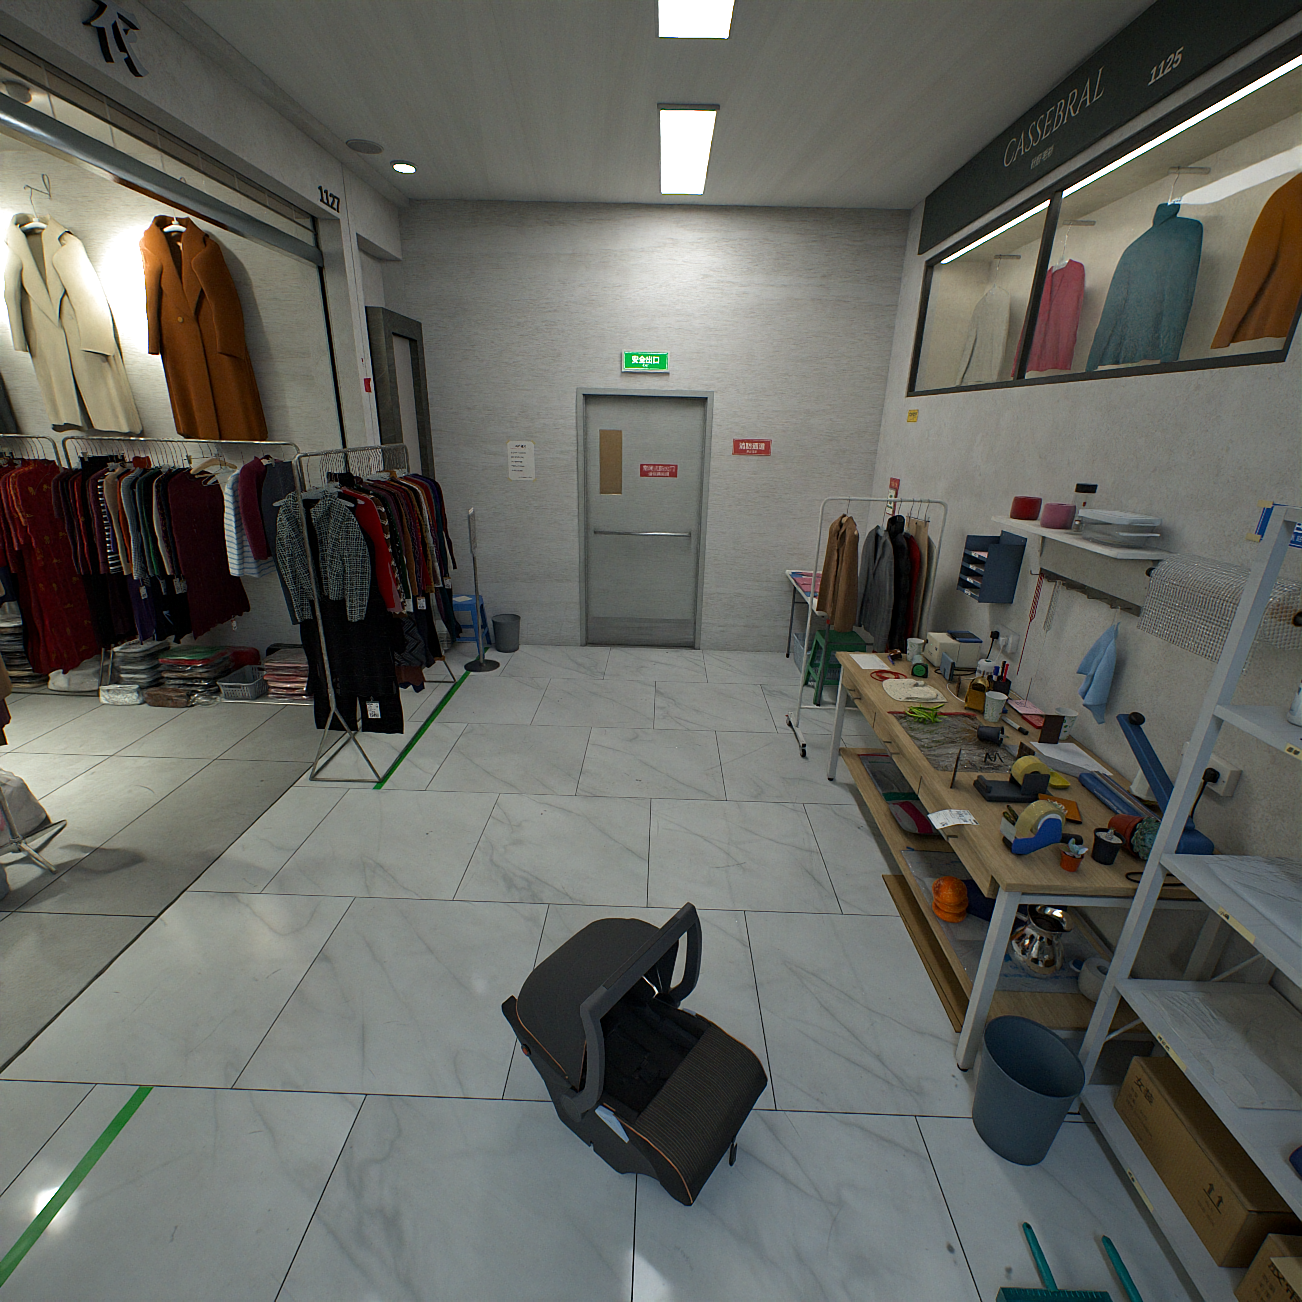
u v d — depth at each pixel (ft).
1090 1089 5.944
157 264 12.344
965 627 11.319
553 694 15.072
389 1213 5.222
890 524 11.750
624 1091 5.745
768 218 14.605
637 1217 5.238
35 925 8.012
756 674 16.581
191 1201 5.267
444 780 11.416
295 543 10.054
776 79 9.159
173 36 8.014
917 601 11.471
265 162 9.898
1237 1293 4.524
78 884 8.716
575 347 15.622
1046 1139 5.523
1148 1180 5.233
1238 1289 4.518
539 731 13.283
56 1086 6.128
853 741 13.204
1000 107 9.793
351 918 8.252
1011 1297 4.779
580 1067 5.332
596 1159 5.640
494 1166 5.568
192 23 7.935
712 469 16.543
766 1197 5.395
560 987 5.456
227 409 13.516
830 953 7.900
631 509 17.113
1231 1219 4.603
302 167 10.890
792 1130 5.912
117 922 8.092
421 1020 6.890
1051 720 7.909
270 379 13.798
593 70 9.047
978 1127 5.902
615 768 11.952
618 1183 5.467
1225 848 6.051
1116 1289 4.874
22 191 12.696
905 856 8.662
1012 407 10.003
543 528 17.168
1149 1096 5.385
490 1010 7.026
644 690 15.425
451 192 14.169
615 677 16.156
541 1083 6.271
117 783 11.070
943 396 12.504
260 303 13.293
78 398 13.747
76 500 12.759
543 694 15.058
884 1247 5.087
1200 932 6.298
